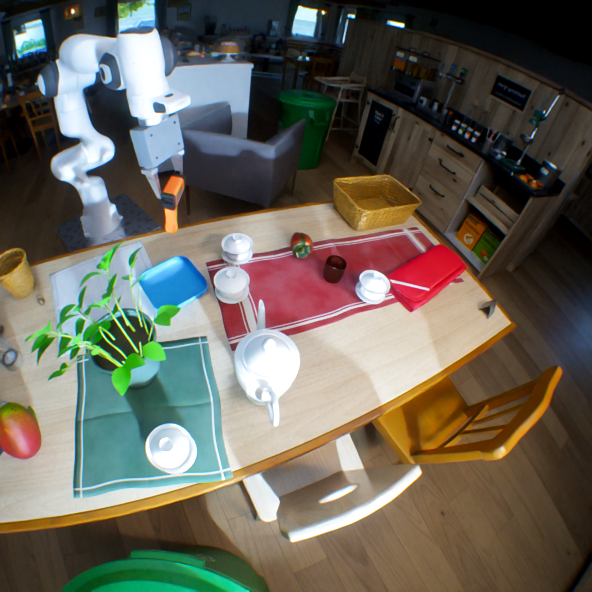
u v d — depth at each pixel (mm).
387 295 941
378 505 443
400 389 729
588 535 889
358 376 741
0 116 2298
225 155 1747
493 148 2038
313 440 621
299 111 2471
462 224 2416
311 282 932
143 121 505
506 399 813
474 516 1072
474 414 892
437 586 845
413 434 930
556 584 732
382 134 2708
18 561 619
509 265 2392
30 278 726
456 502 1126
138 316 595
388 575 895
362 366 762
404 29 2488
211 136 1687
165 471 511
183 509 1009
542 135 1738
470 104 2245
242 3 6406
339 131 4010
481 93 2094
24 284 699
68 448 501
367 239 1119
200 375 685
